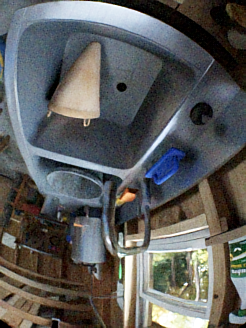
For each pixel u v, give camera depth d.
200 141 0.331
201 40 0.234
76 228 0.778
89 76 0.358
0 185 2.304
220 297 0.083
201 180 0.309
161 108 0.353
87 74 0.350
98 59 0.353
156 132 0.351
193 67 0.186
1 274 0.833
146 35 0.146
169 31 0.133
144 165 0.453
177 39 0.144
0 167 2.192
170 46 0.159
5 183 2.417
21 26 0.076
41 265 1.691
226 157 0.234
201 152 0.320
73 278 1.811
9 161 1.957
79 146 0.464
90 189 0.695
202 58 0.164
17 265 1.311
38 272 1.521
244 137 0.188
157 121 0.361
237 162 0.277
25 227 2.041
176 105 0.276
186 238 0.361
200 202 0.383
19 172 2.260
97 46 0.318
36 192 2.457
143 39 0.155
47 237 2.176
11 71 0.161
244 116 0.188
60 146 0.428
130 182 0.555
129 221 0.761
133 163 0.468
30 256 1.700
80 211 0.863
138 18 0.117
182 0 0.081
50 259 1.909
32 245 1.861
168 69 0.351
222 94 0.219
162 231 0.409
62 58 0.363
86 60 0.327
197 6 0.085
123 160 0.505
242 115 0.194
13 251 1.521
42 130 0.431
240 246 0.119
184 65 0.213
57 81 0.436
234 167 0.285
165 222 0.529
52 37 0.210
